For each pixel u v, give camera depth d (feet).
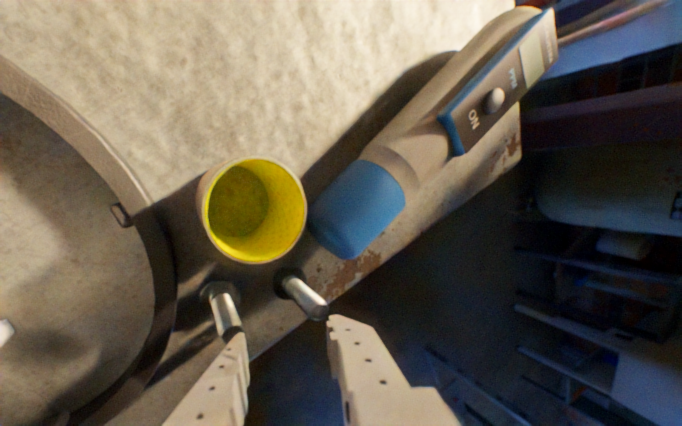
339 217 0.432
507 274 5.537
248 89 0.430
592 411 8.612
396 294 4.567
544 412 9.135
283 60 0.433
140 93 0.384
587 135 0.869
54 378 0.476
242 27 0.400
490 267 5.249
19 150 0.359
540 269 5.924
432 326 5.236
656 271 4.859
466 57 0.449
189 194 0.452
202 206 0.312
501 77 0.421
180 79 0.395
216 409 0.218
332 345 0.306
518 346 6.752
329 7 0.431
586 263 4.342
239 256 0.359
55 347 0.459
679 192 2.939
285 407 4.549
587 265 4.336
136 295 0.477
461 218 4.496
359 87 0.492
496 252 5.153
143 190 0.387
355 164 0.462
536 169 4.744
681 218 3.043
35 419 0.489
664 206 3.087
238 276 0.535
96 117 0.376
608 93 4.131
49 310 0.437
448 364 4.895
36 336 0.443
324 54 0.452
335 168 0.529
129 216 0.389
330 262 0.602
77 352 0.475
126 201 0.378
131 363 0.514
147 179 0.423
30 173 0.371
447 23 0.509
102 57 0.357
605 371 5.770
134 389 0.482
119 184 0.369
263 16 0.404
